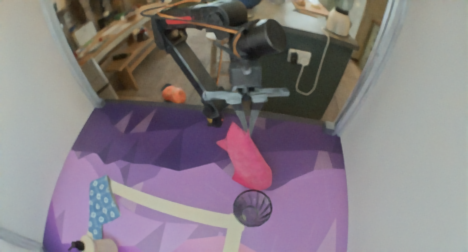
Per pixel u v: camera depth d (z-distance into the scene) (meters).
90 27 2.547
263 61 1.123
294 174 0.505
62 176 0.487
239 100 0.311
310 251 0.363
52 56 0.374
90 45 1.491
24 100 0.273
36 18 0.200
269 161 0.535
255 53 0.284
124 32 1.673
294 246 0.378
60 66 0.437
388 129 0.297
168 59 2.352
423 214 0.129
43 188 0.377
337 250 0.350
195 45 2.561
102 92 1.096
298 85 1.215
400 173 0.231
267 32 0.236
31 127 0.327
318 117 1.431
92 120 0.669
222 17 0.260
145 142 0.588
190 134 0.603
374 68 0.319
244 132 0.354
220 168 0.527
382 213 0.257
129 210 0.441
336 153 0.537
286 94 0.326
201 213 0.447
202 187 0.492
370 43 1.812
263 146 0.567
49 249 0.270
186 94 1.861
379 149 0.327
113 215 0.419
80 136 0.614
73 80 0.539
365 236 0.289
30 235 0.215
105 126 0.641
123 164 0.535
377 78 0.337
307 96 1.276
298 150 0.553
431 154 0.145
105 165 0.530
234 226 0.424
